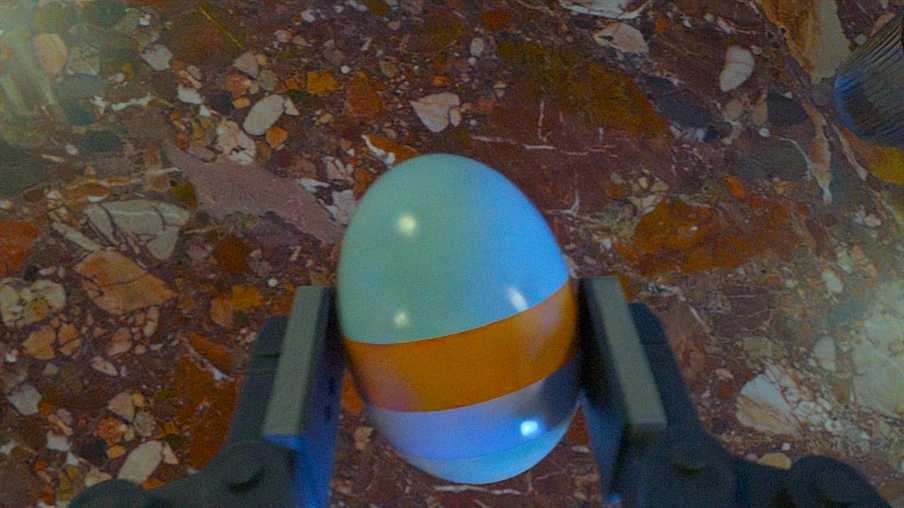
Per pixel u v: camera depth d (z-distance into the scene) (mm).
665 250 400
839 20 433
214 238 381
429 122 401
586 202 401
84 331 367
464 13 413
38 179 378
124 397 364
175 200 382
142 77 392
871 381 398
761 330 397
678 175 408
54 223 375
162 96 391
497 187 116
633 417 101
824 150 418
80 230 375
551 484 374
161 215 380
